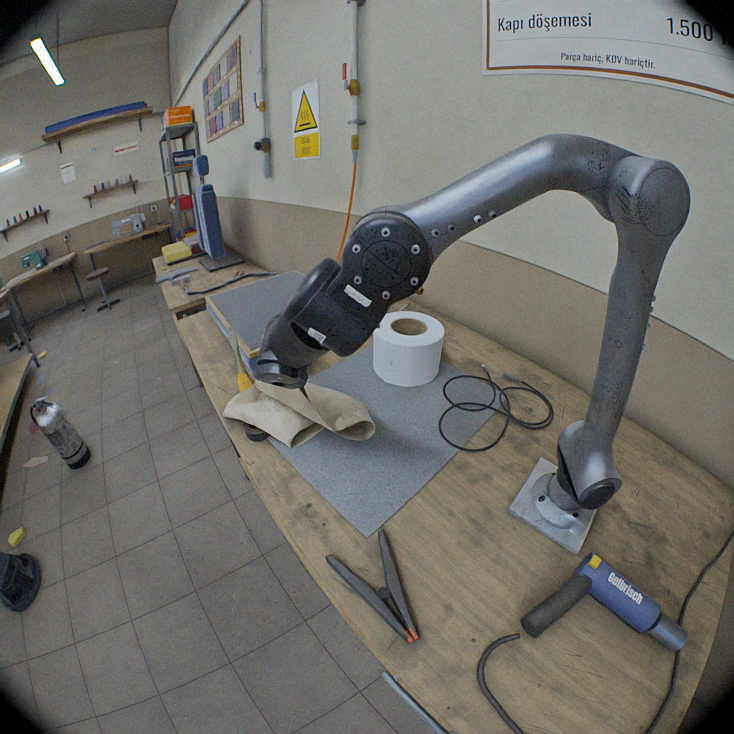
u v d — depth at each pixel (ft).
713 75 0.599
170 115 7.136
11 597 2.167
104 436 5.311
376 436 1.900
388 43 2.151
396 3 1.810
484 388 2.248
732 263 1.033
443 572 1.234
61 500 3.954
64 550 3.246
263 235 6.293
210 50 5.181
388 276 0.734
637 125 1.158
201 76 6.213
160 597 3.084
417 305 3.369
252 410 1.837
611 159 0.577
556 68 1.327
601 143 0.557
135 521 3.948
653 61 0.834
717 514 1.162
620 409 0.952
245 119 5.043
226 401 2.152
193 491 4.534
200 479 4.734
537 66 1.412
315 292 0.817
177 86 8.652
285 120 4.024
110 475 4.576
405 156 2.737
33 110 6.094
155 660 2.384
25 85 5.133
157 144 10.899
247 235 7.111
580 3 0.900
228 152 6.341
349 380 2.332
